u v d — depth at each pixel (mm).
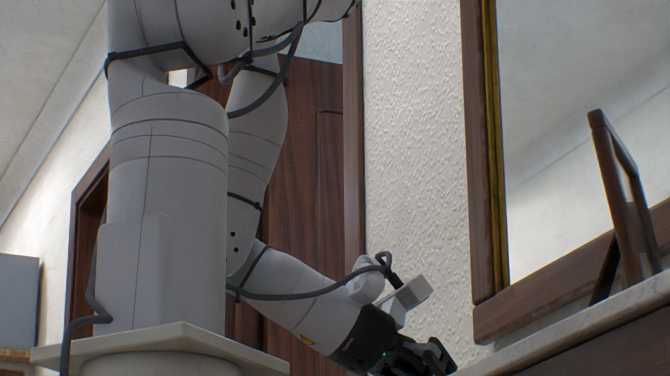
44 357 1075
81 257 4539
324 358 3363
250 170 1547
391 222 2392
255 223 1545
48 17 4371
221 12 1155
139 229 1096
